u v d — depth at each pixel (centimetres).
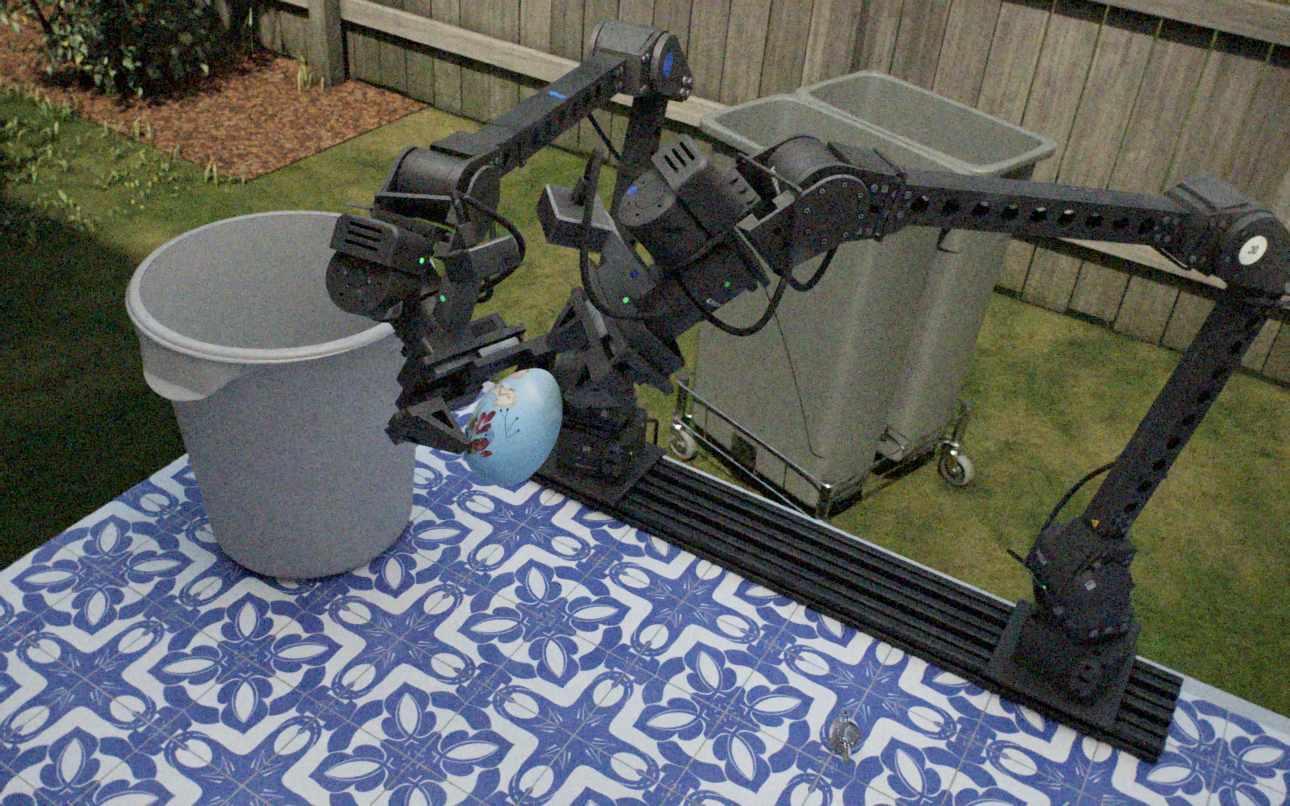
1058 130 328.5
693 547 144.5
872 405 242.3
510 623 133.8
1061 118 326.5
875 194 82.2
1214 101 302.3
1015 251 352.0
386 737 119.8
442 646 130.4
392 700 123.8
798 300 230.9
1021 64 325.8
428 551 142.9
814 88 252.0
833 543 144.0
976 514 272.6
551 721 122.7
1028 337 340.6
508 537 145.8
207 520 145.2
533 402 89.0
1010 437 298.9
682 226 79.5
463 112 451.7
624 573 141.7
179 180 392.5
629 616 135.8
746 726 123.7
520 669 128.3
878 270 216.6
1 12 410.0
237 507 129.6
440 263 356.6
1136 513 114.9
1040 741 124.4
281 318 144.5
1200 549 266.9
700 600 138.7
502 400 89.1
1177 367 108.6
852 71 344.5
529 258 362.7
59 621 130.0
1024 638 126.7
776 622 136.5
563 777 117.1
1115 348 338.3
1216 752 124.3
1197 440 302.6
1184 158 313.0
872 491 277.4
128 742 117.4
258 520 129.9
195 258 134.0
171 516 145.4
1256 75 293.9
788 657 132.1
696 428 294.0
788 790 117.4
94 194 380.4
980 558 260.1
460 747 119.3
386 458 131.4
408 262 89.0
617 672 128.7
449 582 138.7
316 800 113.2
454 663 128.4
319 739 119.2
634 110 133.9
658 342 83.7
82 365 300.8
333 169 407.1
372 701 123.5
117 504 146.6
